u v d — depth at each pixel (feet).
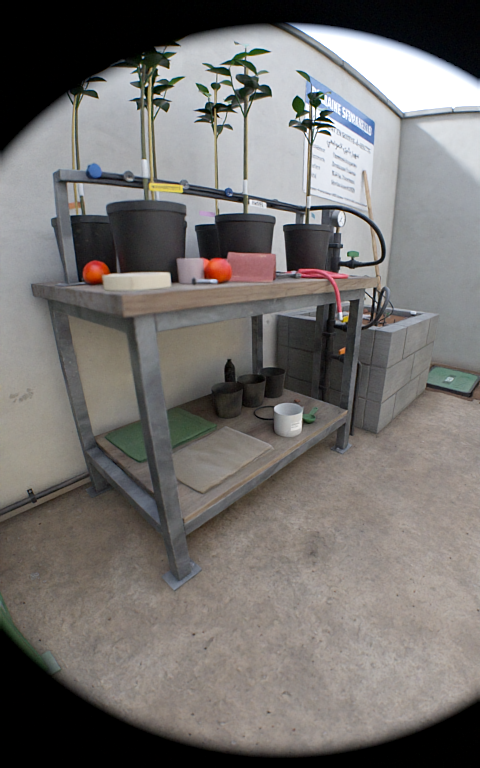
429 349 6.162
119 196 3.154
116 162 3.014
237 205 4.362
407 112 7.040
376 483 3.872
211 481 2.788
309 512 3.407
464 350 8.082
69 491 3.556
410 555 2.879
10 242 2.525
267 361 5.774
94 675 1.803
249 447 3.338
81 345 3.297
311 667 1.987
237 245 2.743
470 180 6.803
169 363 4.220
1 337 2.684
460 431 5.091
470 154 6.602
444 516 3.341
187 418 3.908
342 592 2.539
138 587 2.509
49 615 2.167
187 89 3.283
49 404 3.183
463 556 2.839
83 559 2.714
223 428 3.696
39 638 1.963
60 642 1.979
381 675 1.919
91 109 2.626
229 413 3.940
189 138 3.527
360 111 5.898
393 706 1.714
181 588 2.532
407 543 3.014
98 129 2.761
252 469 3.028
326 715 1.689
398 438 4.872
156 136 3.230
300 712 1.711
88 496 3.503
